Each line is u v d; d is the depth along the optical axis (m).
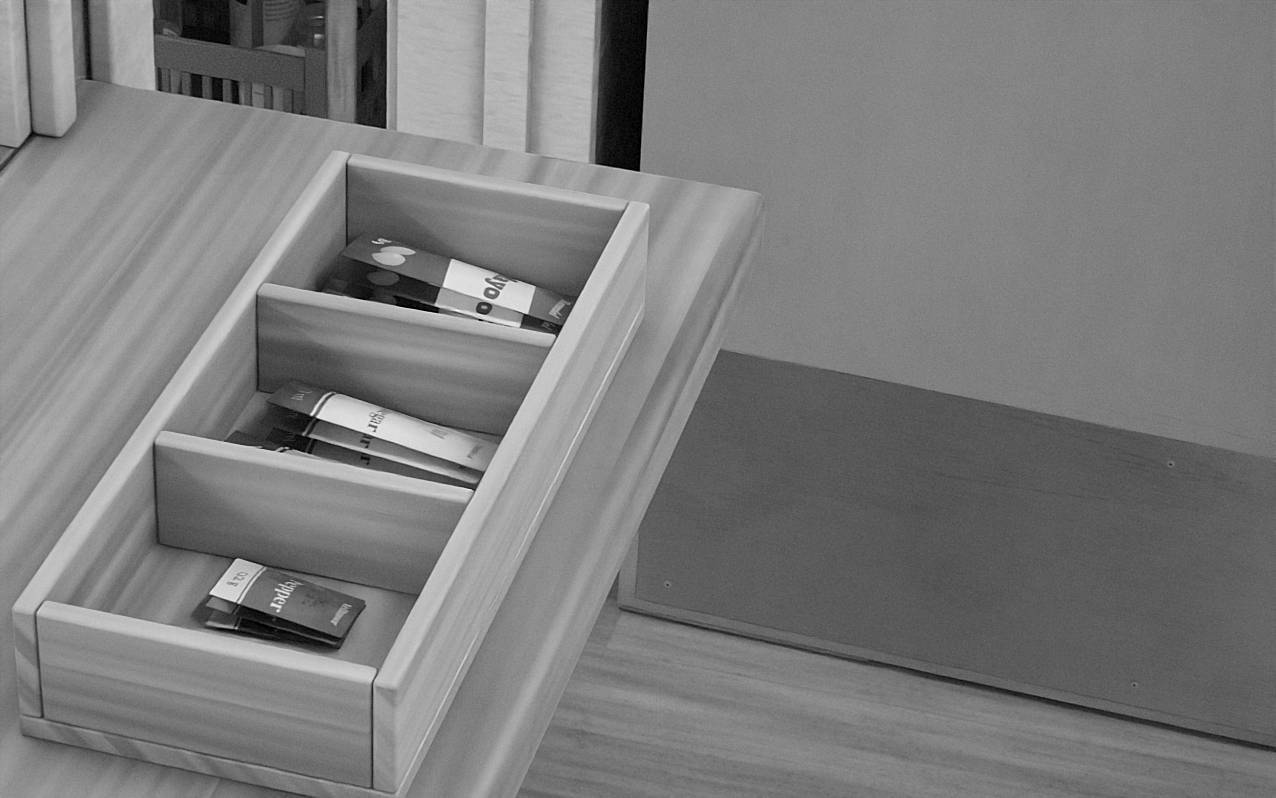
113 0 1.388
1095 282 2.311
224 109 1.377
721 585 2.545
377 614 1.084
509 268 1.251
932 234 2.329
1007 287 2.334
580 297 1.172
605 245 1.235
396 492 1.072
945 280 2.346
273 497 1.086
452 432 1.160
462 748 1.042
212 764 1.023
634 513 1.182
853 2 2.251
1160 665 2.465
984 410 2.392
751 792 2.421
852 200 2.334
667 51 2.314
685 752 2.455
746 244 1.314
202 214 1.306
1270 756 2.480
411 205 1.247
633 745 2.459
